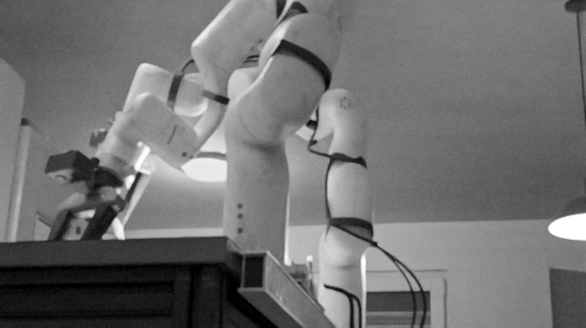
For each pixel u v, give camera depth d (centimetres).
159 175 610.9
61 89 498.7
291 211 670.2
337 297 226.0
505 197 635.0
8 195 356.9
